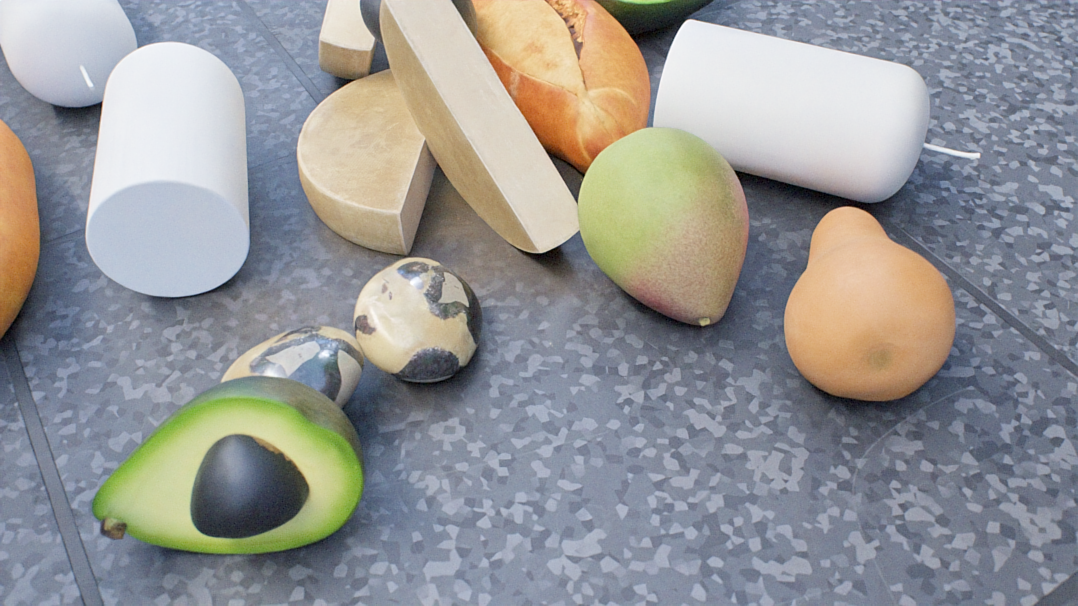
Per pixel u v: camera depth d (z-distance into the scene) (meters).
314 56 0.623
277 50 0.629
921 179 0.534
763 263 0.490
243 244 0.461
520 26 0.534
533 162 0.468
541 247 0.468
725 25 0.645
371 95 0.547
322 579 0.374
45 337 0.460
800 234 0.505
